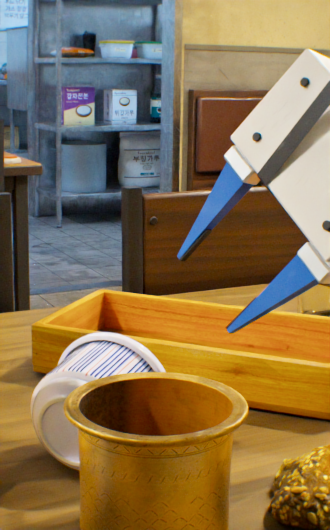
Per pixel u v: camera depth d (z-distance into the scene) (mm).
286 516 575
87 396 565
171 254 1191
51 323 868
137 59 5371
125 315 969
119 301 968
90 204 5938
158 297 953
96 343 670
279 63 4155
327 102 524
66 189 5501
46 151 5712
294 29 4153
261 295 580
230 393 567
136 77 5875
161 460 504
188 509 518
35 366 859
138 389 594
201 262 1218
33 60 5530
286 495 582
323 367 745
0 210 1078
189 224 1194
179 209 1181
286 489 587
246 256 1253
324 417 756
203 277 1225
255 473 661
